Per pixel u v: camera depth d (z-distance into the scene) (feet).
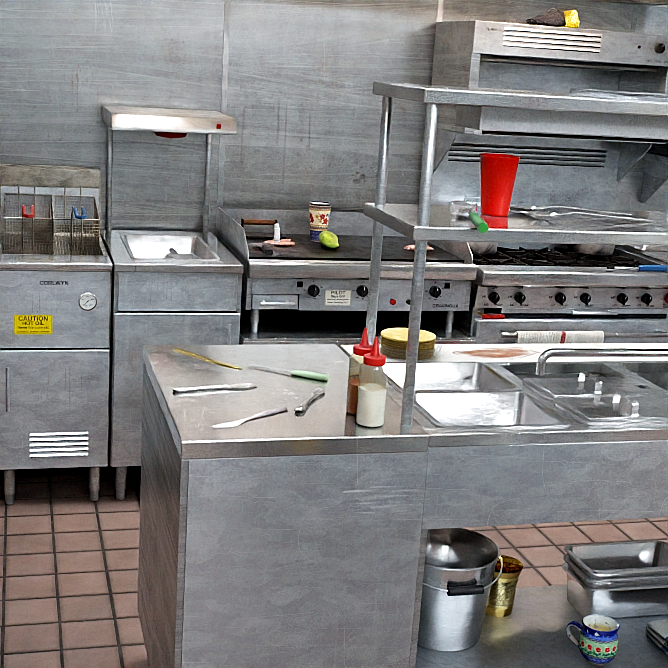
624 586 10.003
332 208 16.234
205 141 15.528
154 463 8.954
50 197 14.571
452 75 15.241
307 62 15.627
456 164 16.174
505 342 14.650
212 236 15.339
